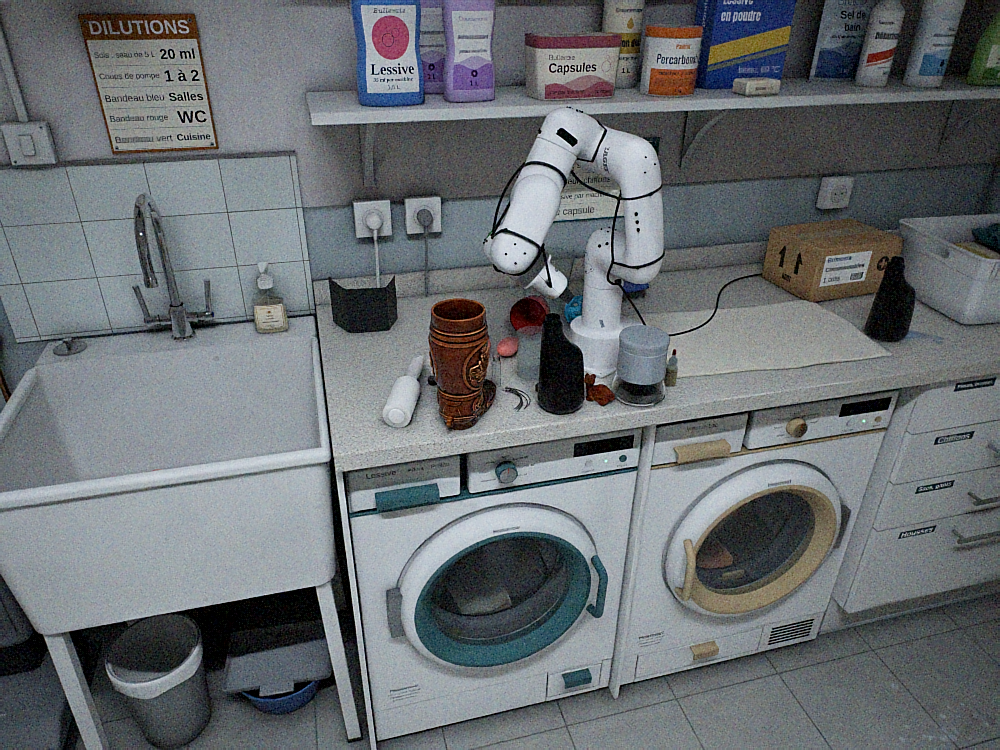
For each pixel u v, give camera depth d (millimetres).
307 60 1508
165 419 1674
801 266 1792
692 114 1784
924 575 1907
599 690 1863
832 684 1885
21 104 1402
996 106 1867
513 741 1738
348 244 1720
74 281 1593
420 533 1436
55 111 1434
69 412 1609
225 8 1425
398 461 1257
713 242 1986
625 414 1342
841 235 1816
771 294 1842
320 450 1272
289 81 1518
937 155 2042
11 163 1457
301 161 1602
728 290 1862
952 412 1615
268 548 1362
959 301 1682
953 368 1516
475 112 1383
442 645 1552
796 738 1751
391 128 1618
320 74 1527
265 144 1565
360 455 1230
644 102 1462
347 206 1676
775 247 1872
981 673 1919
